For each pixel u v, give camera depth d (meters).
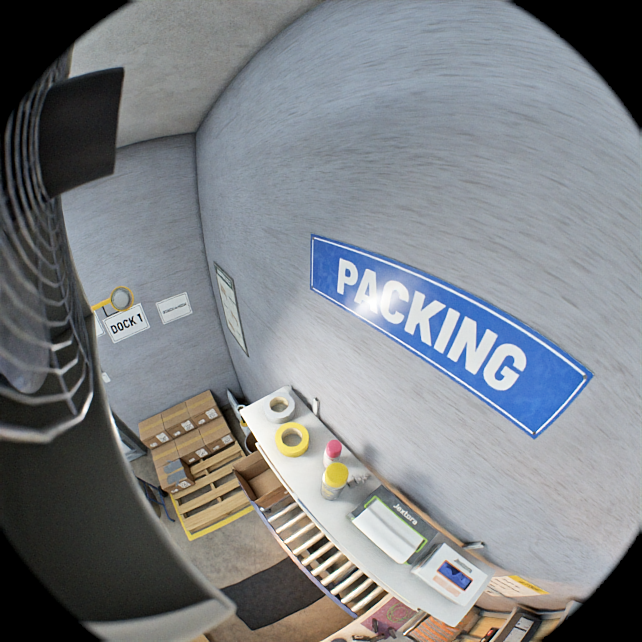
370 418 0.564
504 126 0.113
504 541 0.244
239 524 1.500
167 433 1.774
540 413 0.194
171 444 1.805
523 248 0.172
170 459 1.664
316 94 0.278
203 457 1.949
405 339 0.380
